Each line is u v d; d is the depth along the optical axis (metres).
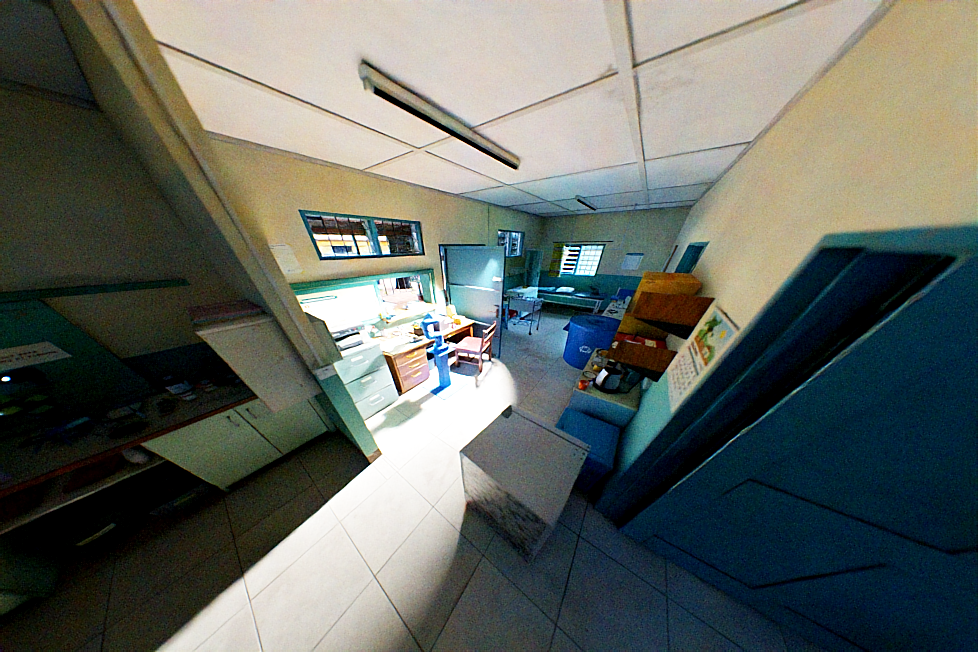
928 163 0.319
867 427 0.510
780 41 0.691
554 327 4.380
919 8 0.470
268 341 0.936
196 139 0.617
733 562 0.923
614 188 2.479
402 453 1.735
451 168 1.814
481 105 1.000
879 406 0.484
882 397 0.470
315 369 1.083
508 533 1.103
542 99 0.961
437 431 1.939
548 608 0.992
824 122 0.652
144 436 1.067
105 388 1.223
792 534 0.729
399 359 2.168
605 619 0.962
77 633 0.933
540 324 4.549
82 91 0.899
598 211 4.173
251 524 1.296
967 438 0.441
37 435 1.075
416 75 0.822
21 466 0.923
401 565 1.127
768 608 0.935
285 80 0.844
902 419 0.475
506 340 3.790
